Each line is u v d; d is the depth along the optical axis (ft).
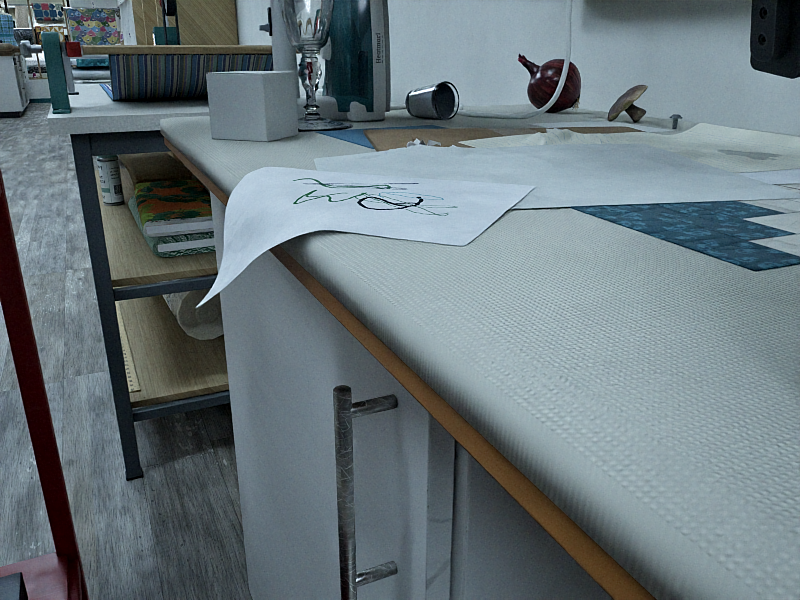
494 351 0.692
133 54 4.899
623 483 0.498
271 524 2.887
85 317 8.582
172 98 5.719
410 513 1.365
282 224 1.255
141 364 5.906
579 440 0.549
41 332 8.127
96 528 4.814
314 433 1.982
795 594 0.391
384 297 0.871
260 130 2.157
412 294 0.854
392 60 5.439
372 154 1.824
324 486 1.966
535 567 1.417
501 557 1.362
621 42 3.157
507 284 0.866
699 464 0.492
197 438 5.931
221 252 3.043
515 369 0.656
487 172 1.609
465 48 4.410
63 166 19.497
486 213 1.212
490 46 4.145
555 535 0.595
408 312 0.818
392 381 1.349
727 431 0.534
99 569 4.434
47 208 14.398
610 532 0.512
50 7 41.337
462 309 0.783
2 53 4.247
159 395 5.380
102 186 7.160
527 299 0.815
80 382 6.916
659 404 0.575
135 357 6.039
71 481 5.335
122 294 4.923
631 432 0.538
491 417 0.655
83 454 5.691
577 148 1.876
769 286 0.861
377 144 1.999
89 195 4.573
